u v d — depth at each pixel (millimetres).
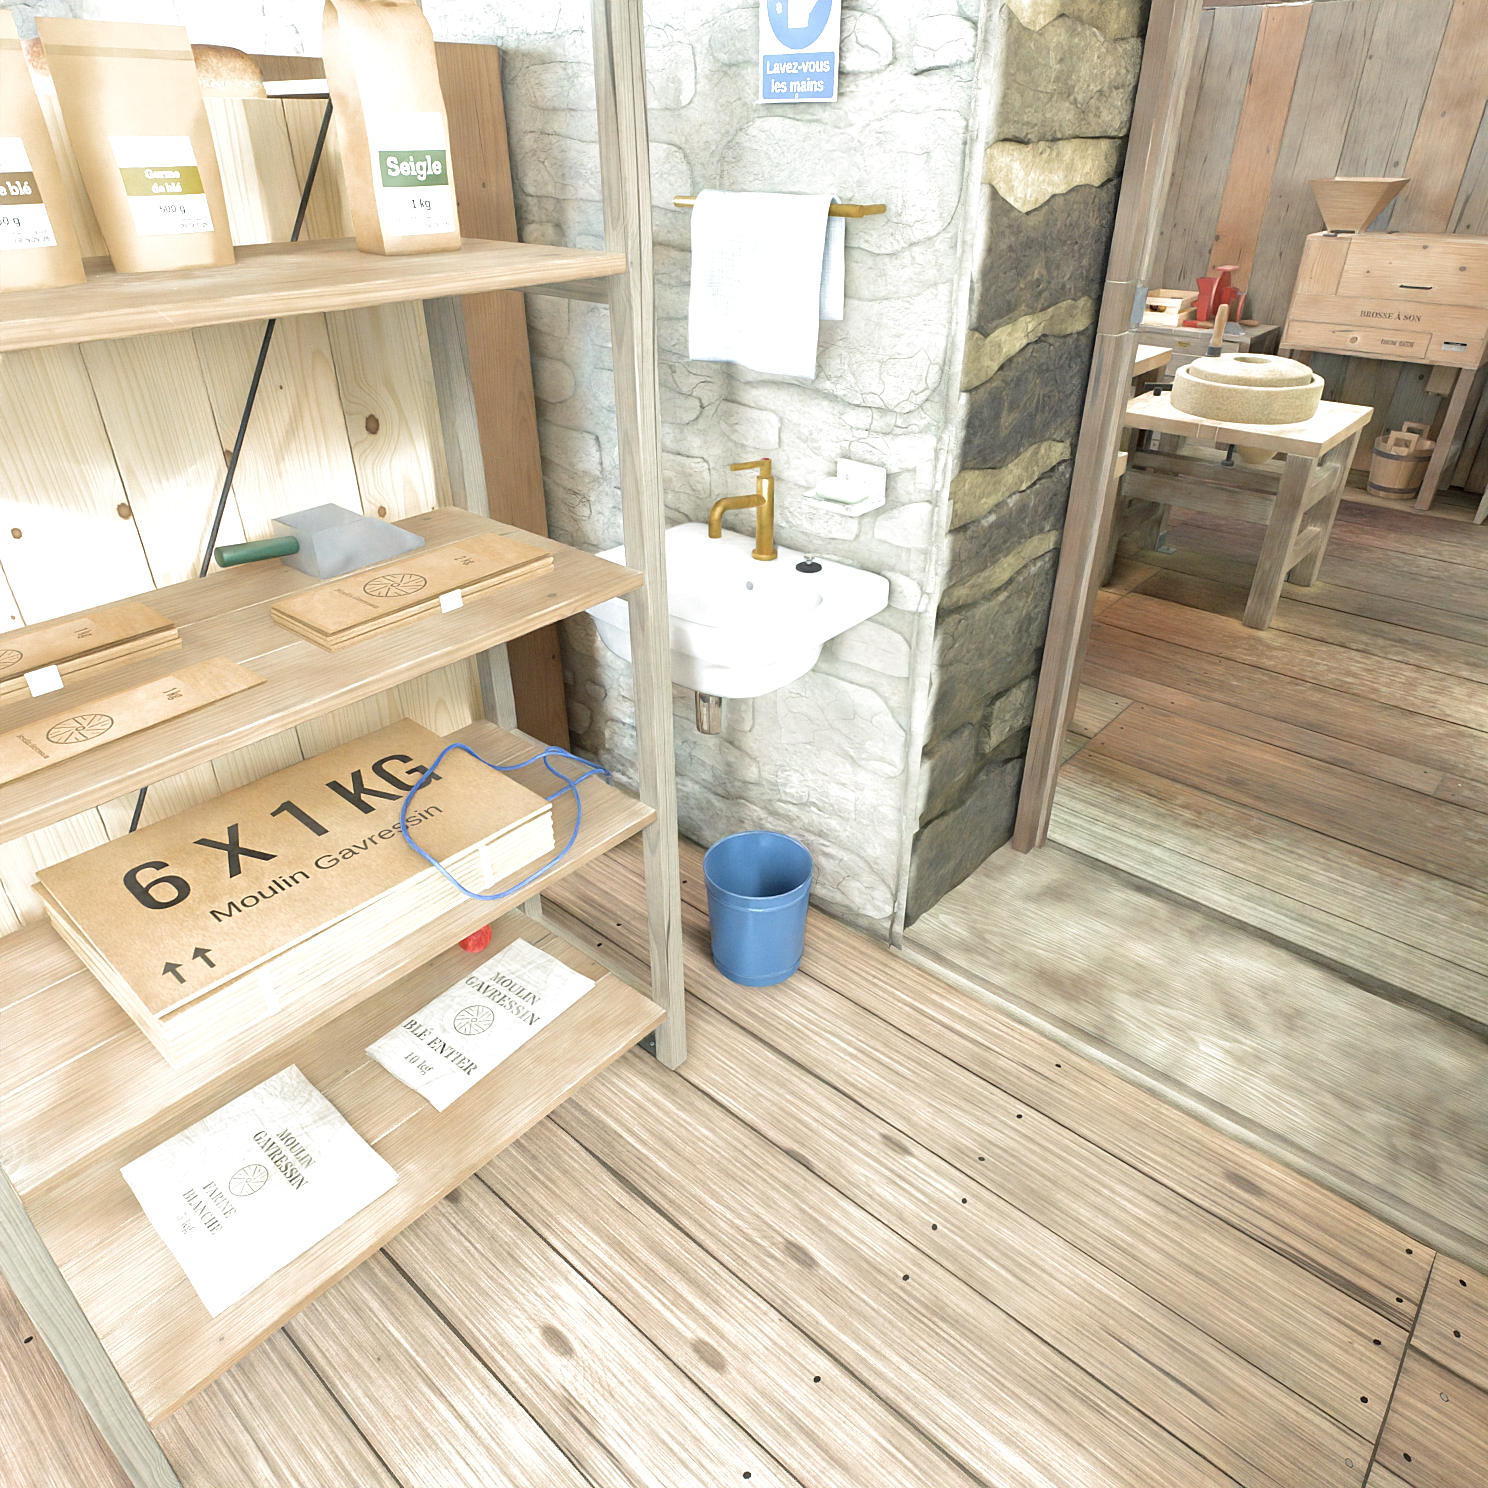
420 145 1166
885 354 1667
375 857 1384
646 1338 1517
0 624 1308
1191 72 5088
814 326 1624
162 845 1409
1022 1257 1619
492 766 1698
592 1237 1650
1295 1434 1401
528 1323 1531
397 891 1339
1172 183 5328
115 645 1164
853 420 1769
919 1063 1953
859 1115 1850
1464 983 2133
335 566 1407
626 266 1230
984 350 1669
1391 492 4864
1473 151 4516
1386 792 2744
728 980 2143
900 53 1477
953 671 1954
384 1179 1545
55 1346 1132
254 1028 1235
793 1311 1545
